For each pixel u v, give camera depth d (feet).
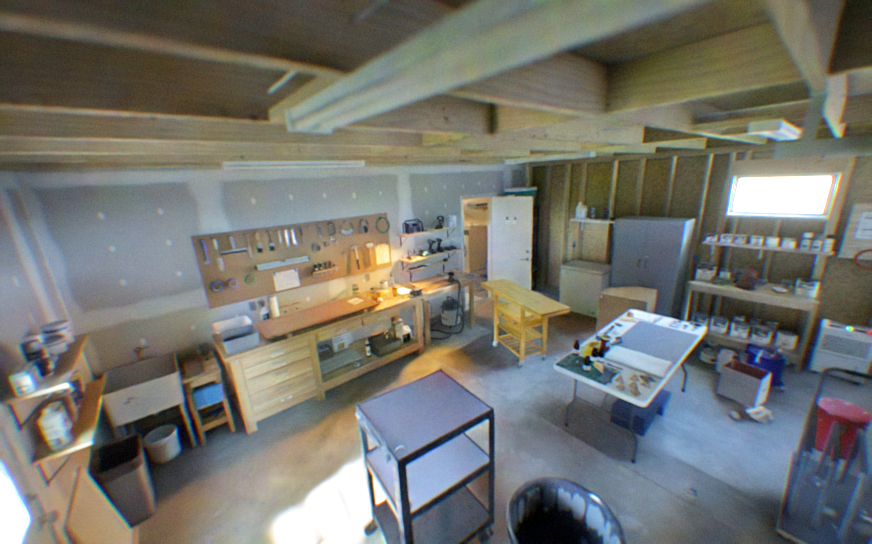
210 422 10.753
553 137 7.280
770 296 12.810
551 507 6.513
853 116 7.307
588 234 20.022
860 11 2.844
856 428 8.756
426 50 1.633
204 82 3.281
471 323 18.442
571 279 18.998
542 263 22.368
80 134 4.140
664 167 16.408
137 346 10.622
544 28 1.227
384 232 15.411
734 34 3.437
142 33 1.561
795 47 2.140
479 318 19.295
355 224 14.664
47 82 2.653
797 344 13.370
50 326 6.849
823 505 6.783
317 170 13.258
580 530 6.328
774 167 13.265
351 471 9.497
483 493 8.633
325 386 12.685
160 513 8.545
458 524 7.255
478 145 8.607
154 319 10.777
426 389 7.331
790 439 9.813
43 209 8.837
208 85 3.305
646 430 10.362
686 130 6.879
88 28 1.452
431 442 5.823
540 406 11.747
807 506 7.435
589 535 6.181
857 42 2.889
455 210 18.517
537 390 12.622
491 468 6.927
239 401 11.000
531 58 1.533
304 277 13.623
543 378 13.346
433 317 18.922
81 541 6.106
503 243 20.462
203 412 11.255
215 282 11.400
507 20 1.340
